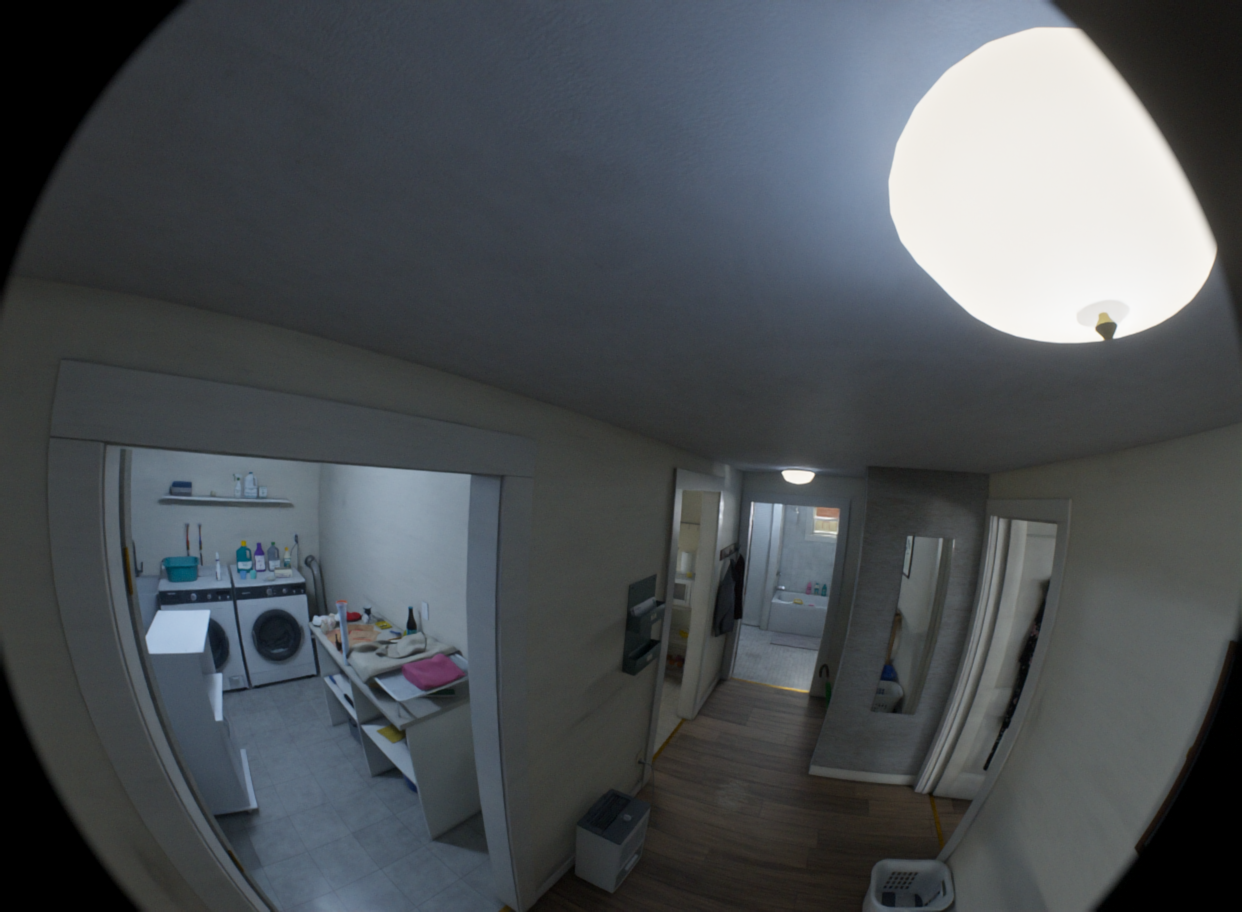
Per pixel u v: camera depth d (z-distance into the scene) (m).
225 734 1.007
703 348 0.580
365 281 0.366
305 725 1.855
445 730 1.499
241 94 0.070
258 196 0.170
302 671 2.405
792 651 4.361
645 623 1.682
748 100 0.140
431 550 2.085
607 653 1.531
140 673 0.239
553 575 1.196
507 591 0.992
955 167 0.090
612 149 0.197
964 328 0.322
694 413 1.114
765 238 0.279
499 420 0.963
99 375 0.169
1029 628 1.261
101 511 0.190
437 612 2.048
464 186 0.230
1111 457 0.530
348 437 0.596
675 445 2.006
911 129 0.097
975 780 1.227
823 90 0.117
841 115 0.130
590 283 0.401
